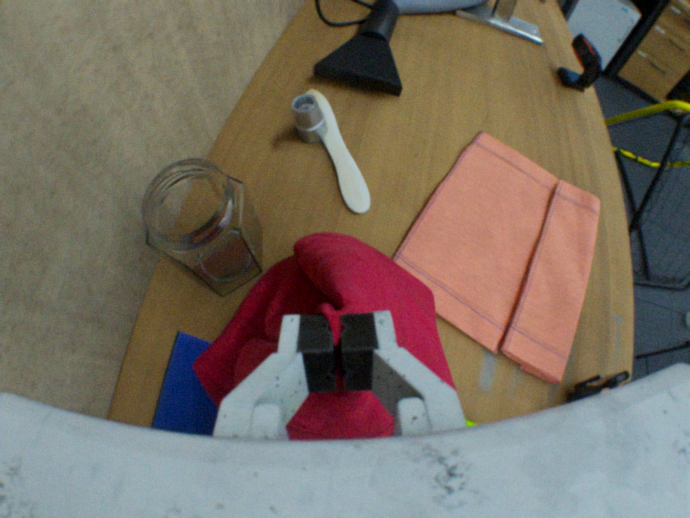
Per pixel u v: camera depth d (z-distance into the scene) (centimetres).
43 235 14.7
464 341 26.8
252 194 31.2
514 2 39.8
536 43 43.8
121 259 23.2
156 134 23.6
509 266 28.8
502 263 28.9
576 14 152.5
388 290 16.6
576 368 25.8
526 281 27.7
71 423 5.2
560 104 38.4
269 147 33.2
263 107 35.3
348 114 35.1
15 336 13.1
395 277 22.2
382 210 31.0
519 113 36.8
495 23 43.6
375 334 8.9
